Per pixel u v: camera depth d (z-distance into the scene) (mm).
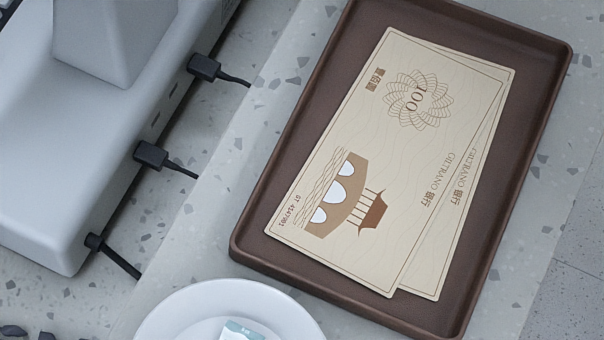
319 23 442
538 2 444
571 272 1531
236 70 633
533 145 399
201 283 372
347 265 393
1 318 572
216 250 402
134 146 558
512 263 397
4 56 563
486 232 398
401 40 433
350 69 429
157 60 559
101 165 535
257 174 414
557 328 1497
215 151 419
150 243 588
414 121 417
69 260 544
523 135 415
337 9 445
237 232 388
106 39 500
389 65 428
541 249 399
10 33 571
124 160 552
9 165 536
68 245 526
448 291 390
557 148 416
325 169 409
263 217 403
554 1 444
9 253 588
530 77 426
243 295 377
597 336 1490
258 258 383
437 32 436
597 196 1579
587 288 1520
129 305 393
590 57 433
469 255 395
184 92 612
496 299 391
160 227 592
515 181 400
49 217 523
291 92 429
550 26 439
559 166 413
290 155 414
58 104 550
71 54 539
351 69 429
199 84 629
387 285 389
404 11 440
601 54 433
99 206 548
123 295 576
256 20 647
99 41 506
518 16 442
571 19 440
